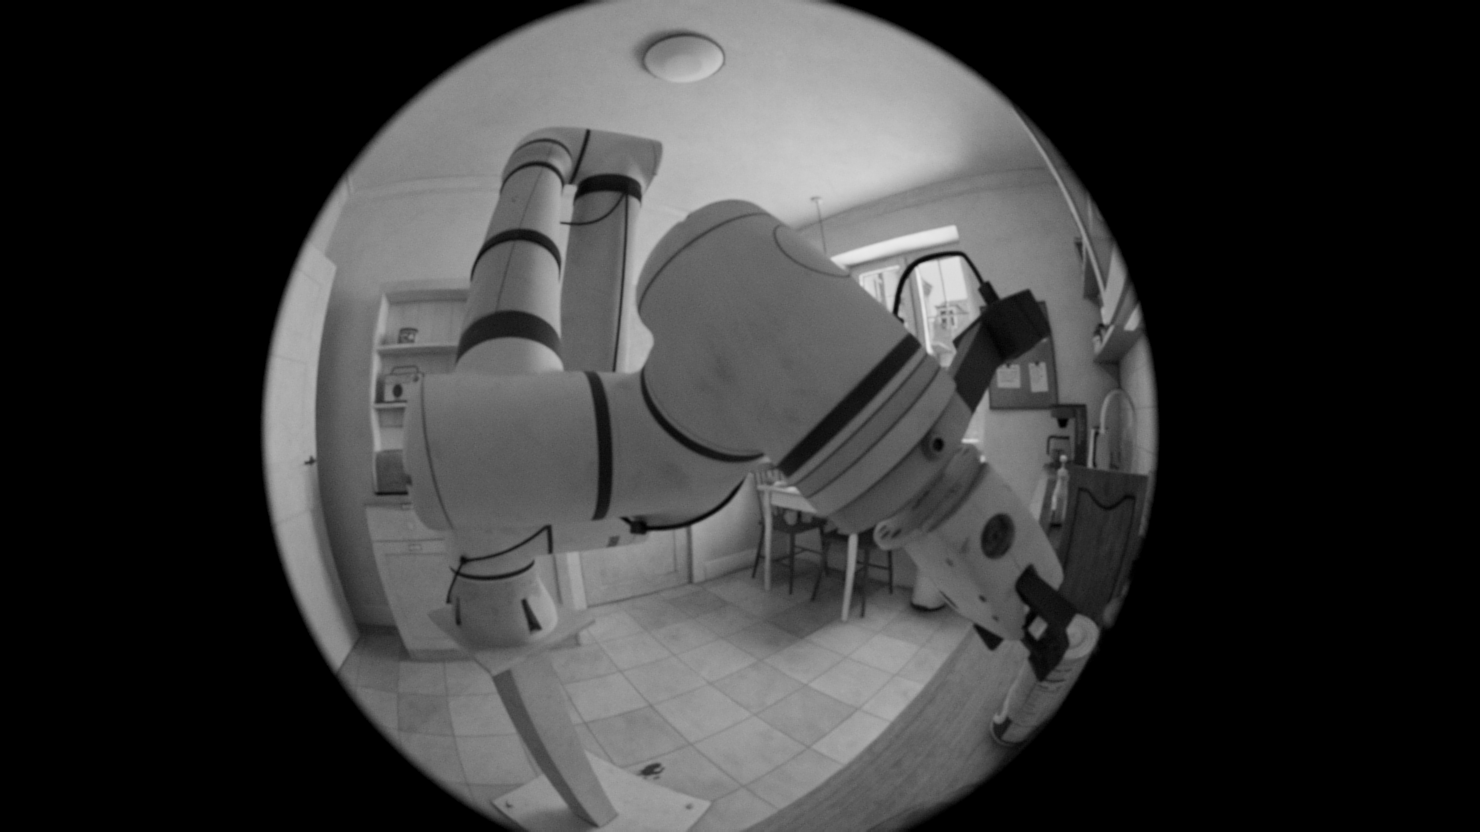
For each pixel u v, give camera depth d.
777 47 0.813
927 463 0.136
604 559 2.224
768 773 0.814
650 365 0.214
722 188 2.161
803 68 0.944
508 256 0.251
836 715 1.095
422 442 0.154
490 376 0.197
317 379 1.082
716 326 0.163
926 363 0.146
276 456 0.580
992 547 0.132
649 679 1.437
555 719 0.519
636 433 0.218
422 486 0.155
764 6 0.523
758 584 2.543
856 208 2.274
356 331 1.256
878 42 0.608
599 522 0.546
